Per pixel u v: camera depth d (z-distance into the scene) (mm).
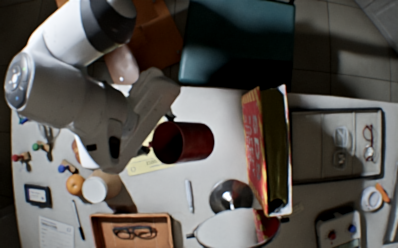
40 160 897
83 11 322
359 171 849
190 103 870
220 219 681
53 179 897
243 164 870
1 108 1673
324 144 852
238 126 867
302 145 855
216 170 873
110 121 401
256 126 616
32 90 296
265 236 568
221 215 700
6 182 1689
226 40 1115
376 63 1566
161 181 881
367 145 842
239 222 649
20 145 899
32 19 1645
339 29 1570
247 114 752
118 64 1617
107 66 1620
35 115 318
